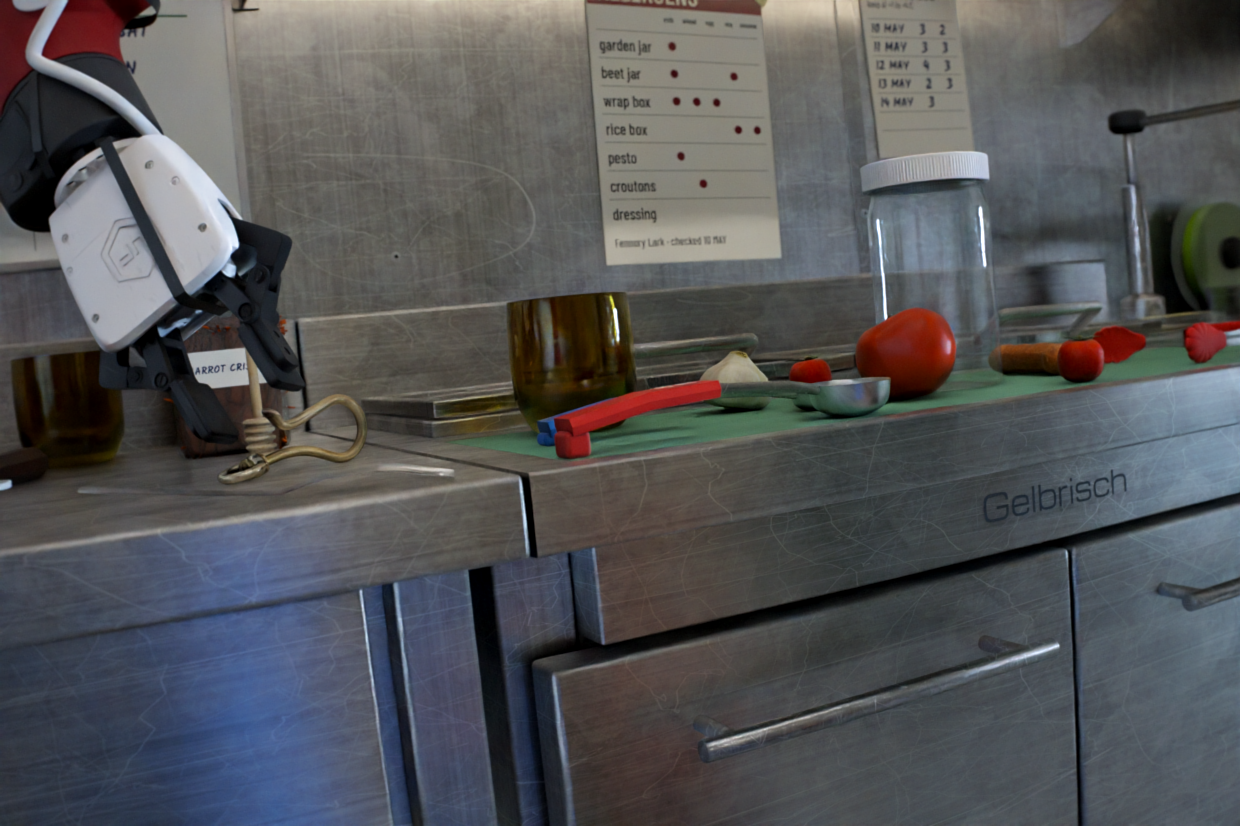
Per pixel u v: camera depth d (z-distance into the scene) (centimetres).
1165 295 152.9
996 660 63.6
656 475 54.9
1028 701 70.7
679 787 59.4
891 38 130.0
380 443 77.8
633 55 115.1
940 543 68.4
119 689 46.9
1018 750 70.4
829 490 59.5
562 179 112.3
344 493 50.6
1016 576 69.9
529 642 59.8
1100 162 146.5
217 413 63.5
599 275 114.3
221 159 96.6
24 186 63.5
